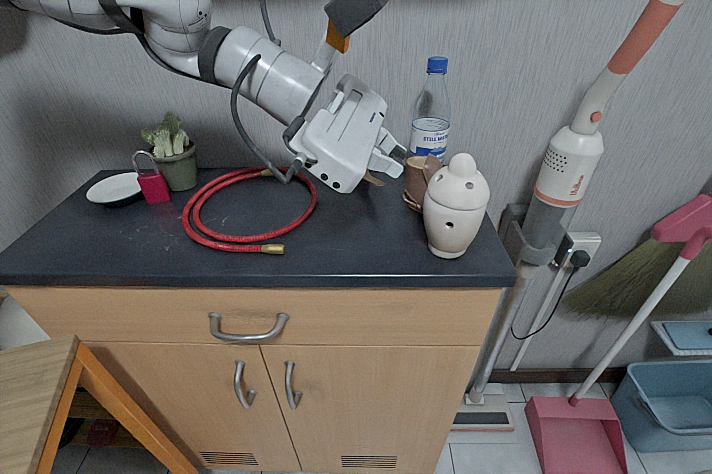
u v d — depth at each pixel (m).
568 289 0.967
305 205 0.607
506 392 1.242
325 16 0.571
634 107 0.649
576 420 1.153
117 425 1.062
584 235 0.825
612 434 1.083
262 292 0.511
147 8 0.328
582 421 1.149
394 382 0.664
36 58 0.616
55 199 0.814
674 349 0.967
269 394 0.707
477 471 1.048
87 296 0.528
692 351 0.959
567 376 1.229
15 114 0.683
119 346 0.612
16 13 0.570
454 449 1.100
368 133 0.403
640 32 0.426
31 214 0.843
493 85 0.633
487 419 1.119
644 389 1.169
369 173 0.643
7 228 0.874
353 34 0.587
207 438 0.863
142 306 0.539
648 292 0.866
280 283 0.481
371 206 0.600
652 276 0.836
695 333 0.994
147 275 0.479
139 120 0.689
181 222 0.576
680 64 0.598
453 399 0.703
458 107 0.660
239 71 0.367
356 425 0.790
